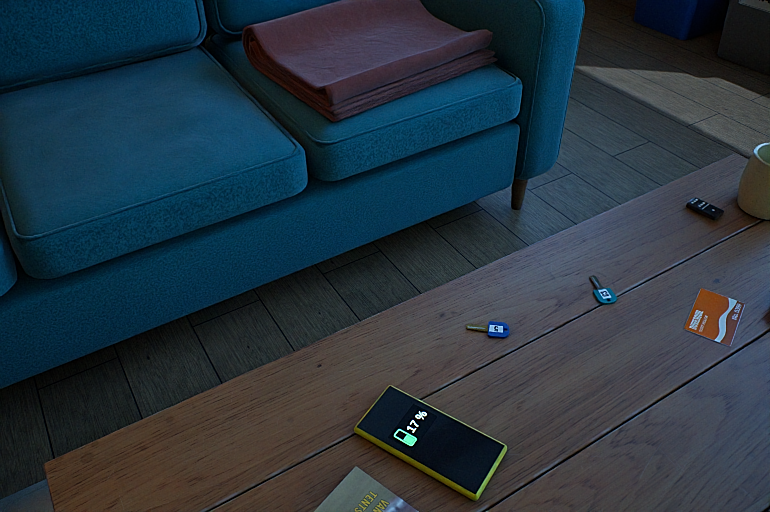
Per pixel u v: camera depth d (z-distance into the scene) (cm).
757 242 90.8
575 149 194.3
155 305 120.6
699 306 81.4
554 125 149.6
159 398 127.2
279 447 67.2
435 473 63.6
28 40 126.4
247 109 126.8
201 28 145.7
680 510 61.2
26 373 114.0
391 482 63.9
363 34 142.1
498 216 169.9
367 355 76.4
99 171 110.2
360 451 66.6
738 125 203.3
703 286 84.3
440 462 64.4
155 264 115.5
